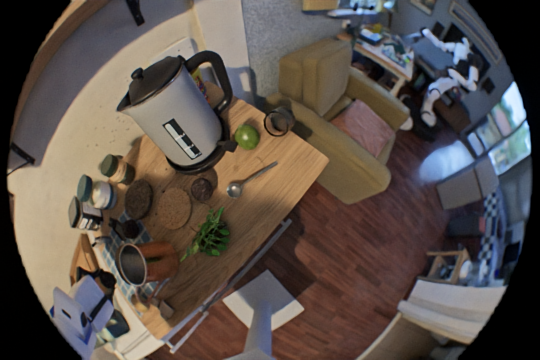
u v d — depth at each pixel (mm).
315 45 664
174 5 190
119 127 315
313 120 707
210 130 290
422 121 1290
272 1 369
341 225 1099
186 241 289
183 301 238
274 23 479
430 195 1138
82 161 235
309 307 881
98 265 253
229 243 289
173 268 244
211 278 263
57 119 106
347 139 670
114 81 220
